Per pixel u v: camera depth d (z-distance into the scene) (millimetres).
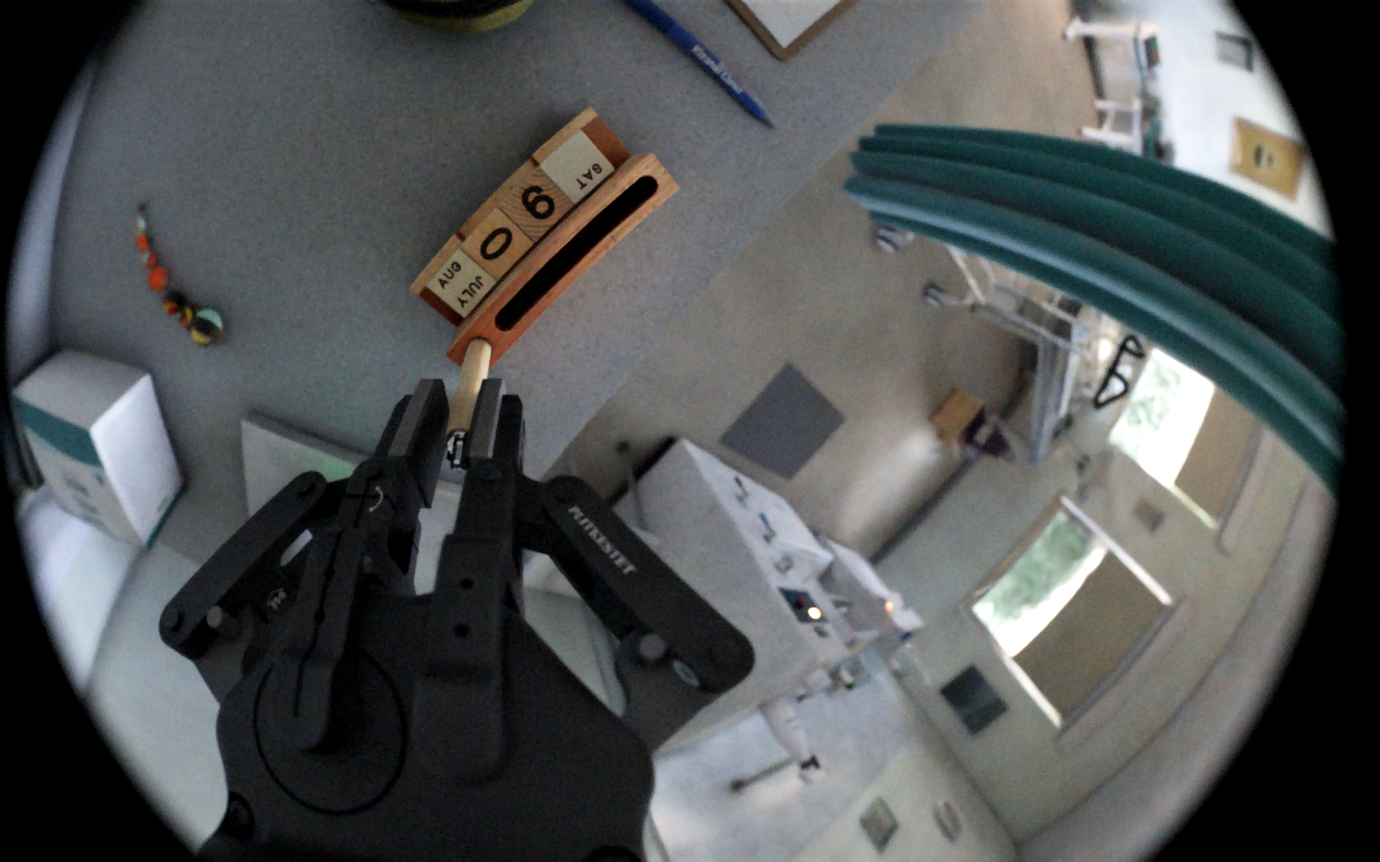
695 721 784
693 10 165
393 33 118
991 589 2388
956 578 2546
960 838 833
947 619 2413
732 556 1008
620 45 166
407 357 211
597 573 70
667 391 1394
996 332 2130
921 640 2465
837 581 1910
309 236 152
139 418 106
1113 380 1744
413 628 51
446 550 60
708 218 239
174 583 271
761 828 694
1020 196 531
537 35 149
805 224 1247
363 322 190
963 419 2082
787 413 1674
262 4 66
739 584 946
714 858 542
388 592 55
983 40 1024
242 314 149
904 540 3058
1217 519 953
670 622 63
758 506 1430
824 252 1331
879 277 1487
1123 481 1786
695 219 236
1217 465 1089
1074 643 1559
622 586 68
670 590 69
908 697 2214
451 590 54
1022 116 1314
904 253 1473
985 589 2420
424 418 95
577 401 272
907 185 804
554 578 979
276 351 170
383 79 130
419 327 206
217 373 152
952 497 2927
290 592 55
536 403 261
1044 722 1351
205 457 166
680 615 64
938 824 923
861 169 945
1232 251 167
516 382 248
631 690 57
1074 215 436
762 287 1316
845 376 1707
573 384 264
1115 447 1802
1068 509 2181
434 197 175
